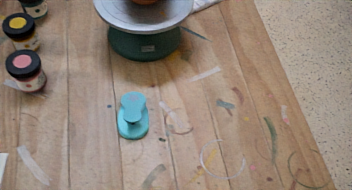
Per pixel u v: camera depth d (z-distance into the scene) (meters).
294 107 0.682
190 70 0.726
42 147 0.623
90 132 0.641
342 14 1.949
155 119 0.660
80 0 0.835
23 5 0.774
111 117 0.660
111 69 0.723
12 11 0.809
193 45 0.765
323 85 1.674
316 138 1.516
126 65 0.730
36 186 0.583
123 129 0.631
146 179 0.595
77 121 0.653
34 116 0.657
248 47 0.765
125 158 0.615
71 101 0.677
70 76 0.710
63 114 0.661
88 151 0.621
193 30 0.789
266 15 1.930
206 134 0.645
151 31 0.632
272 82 0.714
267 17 1.921
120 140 0.634
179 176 0.599
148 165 0.609
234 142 0.637
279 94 0.698
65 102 0.676
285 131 0.652
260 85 0.709
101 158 0.614
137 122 0.636
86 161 0.610
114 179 0.593
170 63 0.735
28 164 0.604
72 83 0.701
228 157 0.621
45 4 0.783
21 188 0.581
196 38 0.776
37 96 0.682
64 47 0.753
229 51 0.757
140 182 0.592
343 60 1.764
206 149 0.628
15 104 0.671
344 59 1.768
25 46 0.715
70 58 0.736
